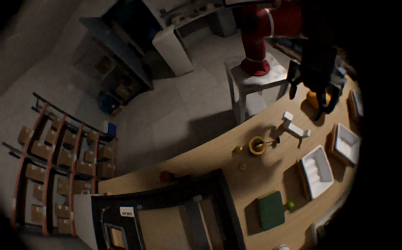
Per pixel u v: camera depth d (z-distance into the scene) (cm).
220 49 182.1
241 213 18.4
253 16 21.9
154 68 285.6
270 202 13.9
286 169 16.5
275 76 41.5
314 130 13.6
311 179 9.3
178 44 144.4
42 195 49.9
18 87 62.3
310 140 13.9
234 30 172.9
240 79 54.6
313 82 8.1
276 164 19.0
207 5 134.7
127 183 43.1
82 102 217.3
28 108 83.2
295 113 19.6
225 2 25.6
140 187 38.7
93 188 120.9
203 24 202.3
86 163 135.7
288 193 13.3
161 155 148.2
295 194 11.7
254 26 24.7
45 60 124.7
